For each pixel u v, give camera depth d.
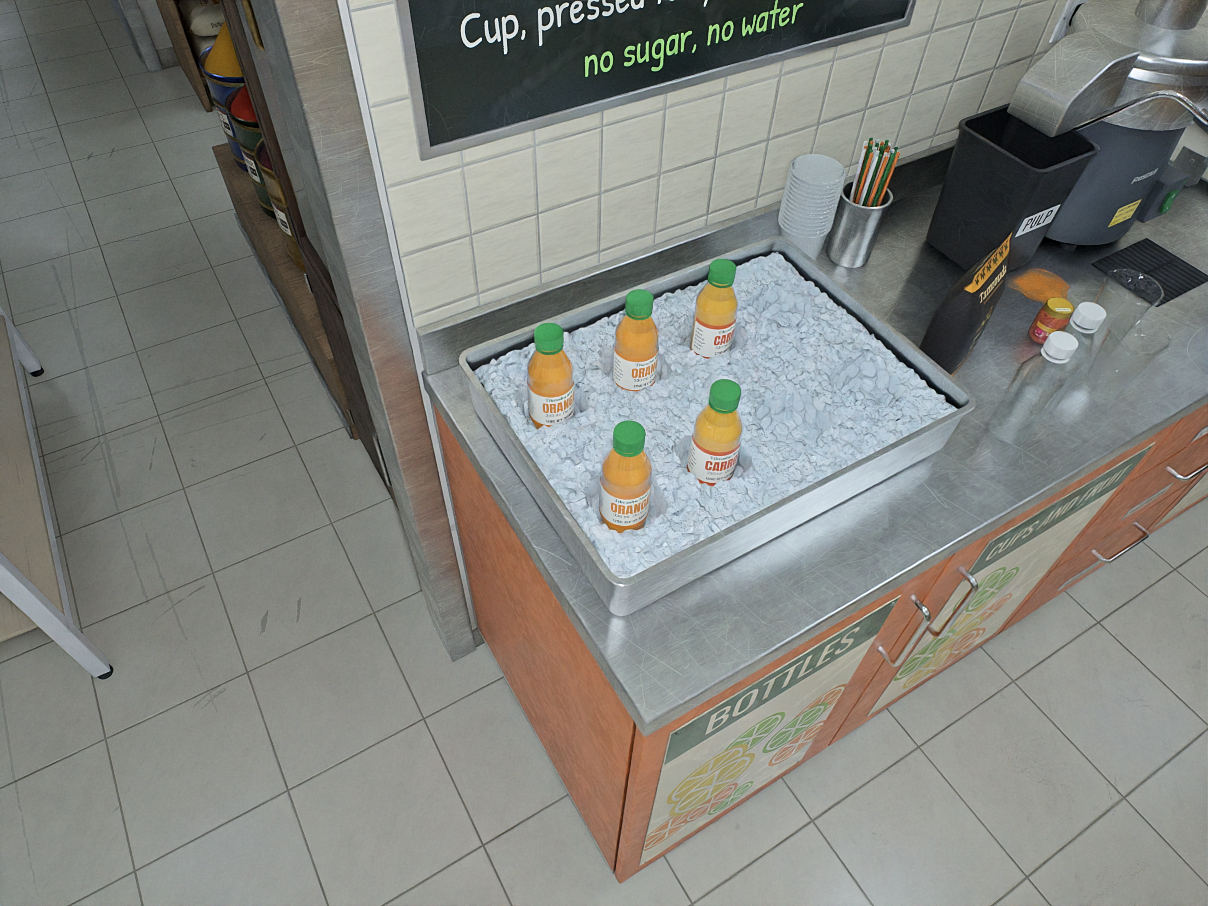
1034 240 1.351
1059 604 2.018
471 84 0.937
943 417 1.045
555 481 0.998
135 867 1.593
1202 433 1.444
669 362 1.133
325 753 1.741
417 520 1.441
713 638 0.945
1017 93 1.237
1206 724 1.833
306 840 1.632
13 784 1.684
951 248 1.393
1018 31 1.394
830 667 1.177
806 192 1.385
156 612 1.939
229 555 2.043
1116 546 1.864
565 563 1.004
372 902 1.566
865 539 1.038
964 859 1.642
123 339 2.520
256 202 2.379
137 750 1.734
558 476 0.997
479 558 1.429
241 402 2.368
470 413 1.155
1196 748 1.798
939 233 1.403
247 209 2.356
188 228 2.882
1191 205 1.534
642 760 0.997
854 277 1.372
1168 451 1.406
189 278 2.711
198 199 2.993
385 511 2.140
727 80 1.135
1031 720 1.828
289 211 1.619
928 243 1.437
